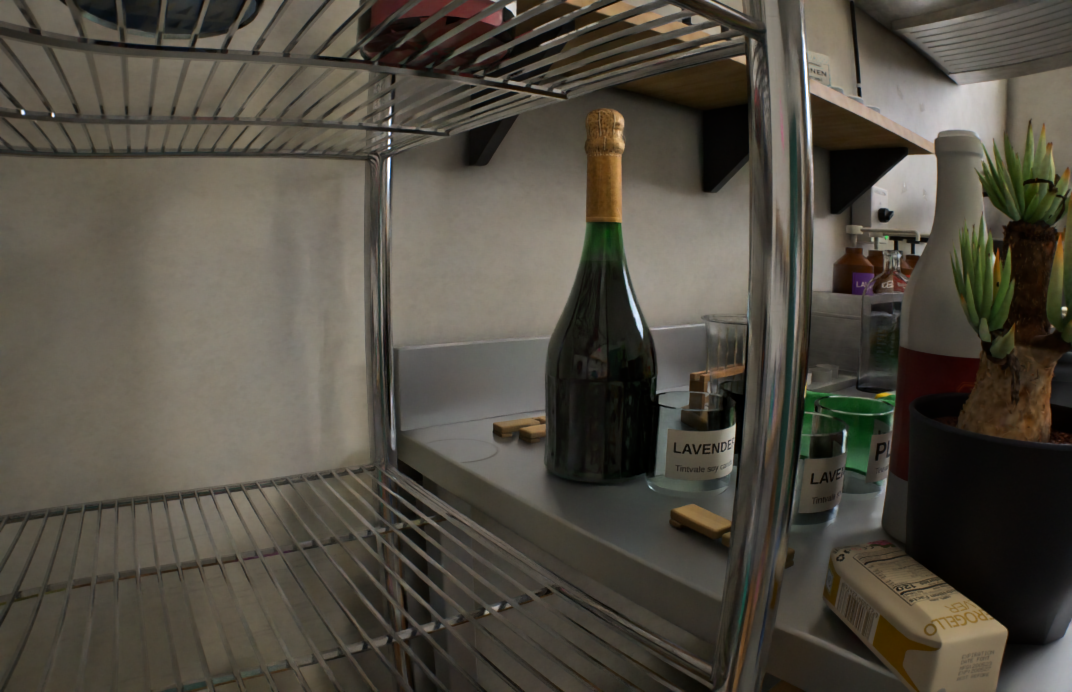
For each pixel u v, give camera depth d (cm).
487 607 33.1
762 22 21.1
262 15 54.5
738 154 87.6
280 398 61.5
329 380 64.5
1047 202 26.3
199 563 35.1
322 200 61.6
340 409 65.5
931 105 150.4
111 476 51.5
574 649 29.2
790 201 21.8
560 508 47.6
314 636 65.8
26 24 43.0
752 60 21.8
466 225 71.8
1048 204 26.5
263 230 58.4
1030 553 24.3
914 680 22.3
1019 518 24.2
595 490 51.4
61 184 46.0
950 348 34.7
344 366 65.3
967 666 21.6
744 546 24.1
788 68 21.1
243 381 59.0
